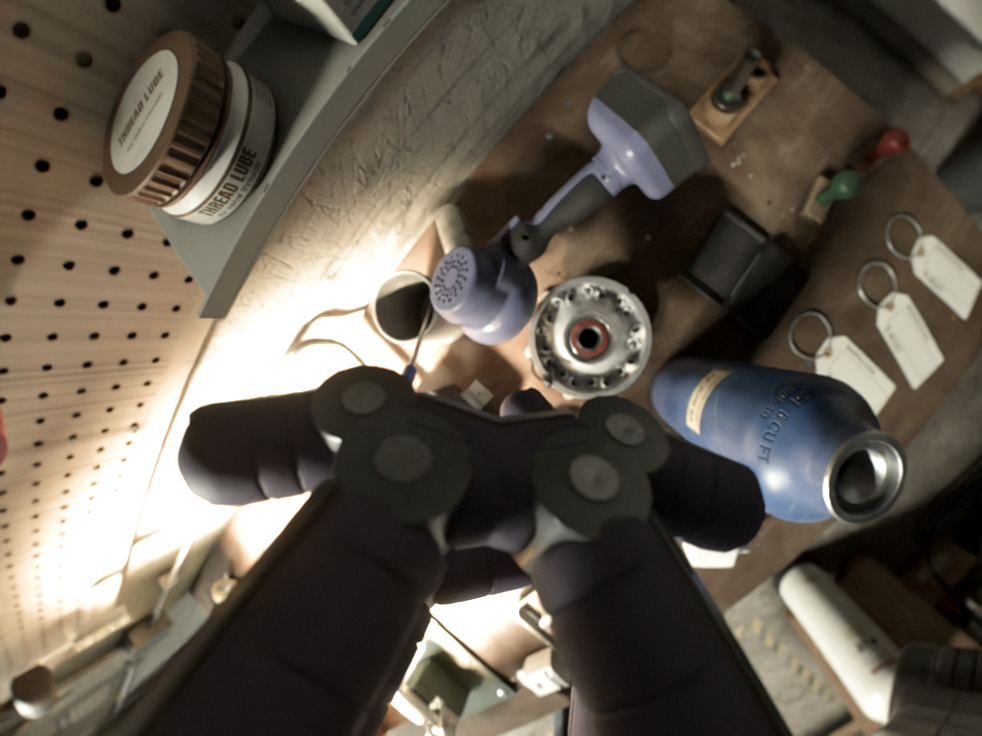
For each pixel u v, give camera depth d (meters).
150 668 0.902
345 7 0.091
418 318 0.446
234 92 0.099
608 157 0.223
